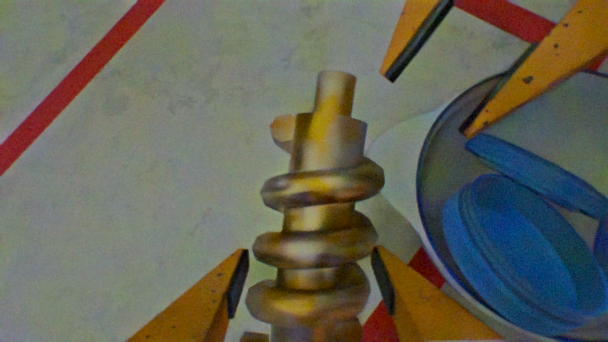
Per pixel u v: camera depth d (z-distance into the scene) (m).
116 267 0.251
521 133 0.222
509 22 0.259
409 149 0.182
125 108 0.287
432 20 0.117
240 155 0.261
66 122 0.291
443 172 0.224
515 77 0.105
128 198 0.265
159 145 0.273
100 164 0.276
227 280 0.116
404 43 0.119
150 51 0.299
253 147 0.261
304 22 0.285
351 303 0.118
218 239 0.246
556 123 0.212
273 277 0.234
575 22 0.098
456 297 0.215
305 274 0.124
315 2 0.289
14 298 0.256
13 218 0.274
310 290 0.119
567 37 0.099
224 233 0.247
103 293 0.247
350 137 0.125
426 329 0.090
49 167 0.282
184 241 0.249
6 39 0.326
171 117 0.278
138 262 0.250
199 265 0.243
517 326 0.152
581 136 0.209
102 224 0.262
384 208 0.236
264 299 0.120
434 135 0.191
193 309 0.100
